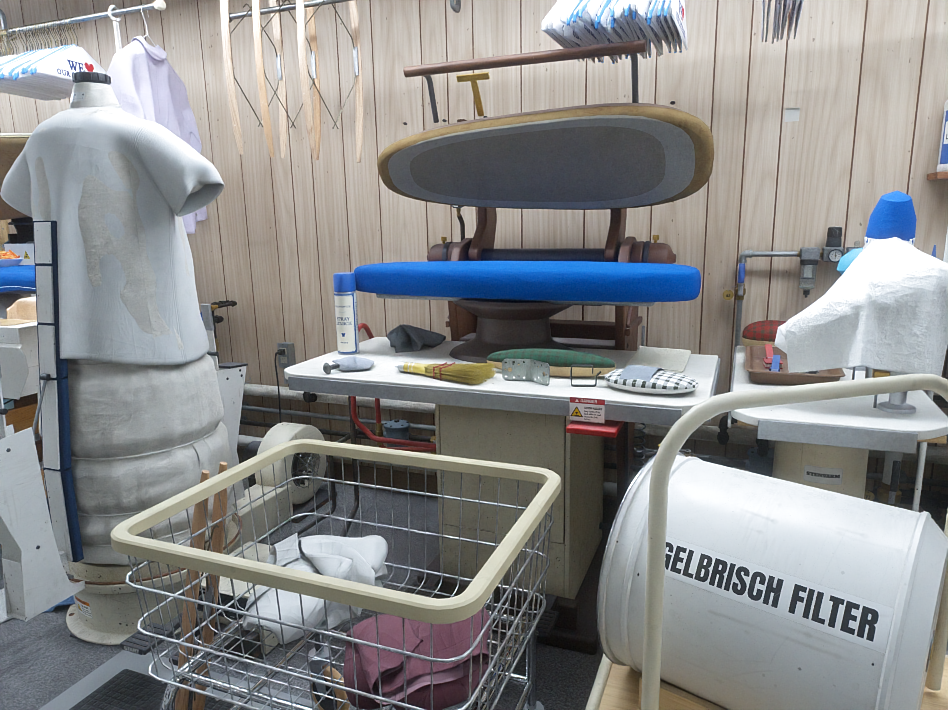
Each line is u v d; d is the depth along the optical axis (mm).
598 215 2337
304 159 2731
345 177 2680
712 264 2230
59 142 1682
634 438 2451
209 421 1958
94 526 1812
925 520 947
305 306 2876
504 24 2325
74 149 1679
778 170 2103
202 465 1918
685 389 1467
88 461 1798
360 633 1134
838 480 1535
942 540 943
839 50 1979
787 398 927
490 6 2330
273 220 2848
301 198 2774
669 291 1628
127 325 1761
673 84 2164
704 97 2138
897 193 1446
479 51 2376
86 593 1868
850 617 874
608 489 2462
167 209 1777
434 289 1844
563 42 1837
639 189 1906
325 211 2744
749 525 999
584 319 2431
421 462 1398
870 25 1939
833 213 2070
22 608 1699
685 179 1843
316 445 1491
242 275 2969
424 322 2677
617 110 1780
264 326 2980
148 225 1766
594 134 1833
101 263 1728
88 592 1840
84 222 1705
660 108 1756
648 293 1632
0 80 2388
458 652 1063
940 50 1891
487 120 1938
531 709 1384
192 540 1243
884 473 1976
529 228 2439
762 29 1743
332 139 2665
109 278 1735
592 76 2252
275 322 2953
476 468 1352
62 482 1763
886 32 1928
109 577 1869
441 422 1931
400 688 1015
